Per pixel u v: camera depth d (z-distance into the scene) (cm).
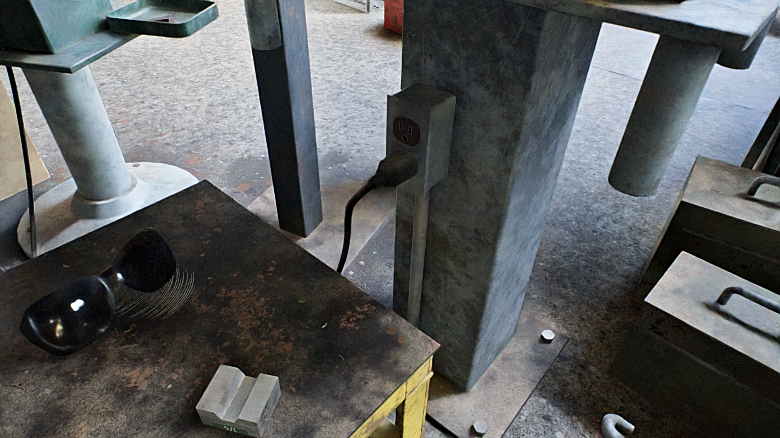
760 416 67.1
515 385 79.7
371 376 42.7
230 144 137.6
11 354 43.9
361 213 110.8
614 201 120.1
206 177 125.0
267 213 110.2
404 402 46.5
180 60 182.7
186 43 196.0
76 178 102.3
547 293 96.5
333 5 238.2
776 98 165.8
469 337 70.3
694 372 71.1
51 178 123.4
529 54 44.3
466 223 59.7
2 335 45.4
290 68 81.2
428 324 75.5
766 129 105.8
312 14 227.0
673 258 86.2
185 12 97.2
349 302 49.1
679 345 70.8
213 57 185.5
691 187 83.1
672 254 86.0
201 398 38.2
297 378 42.4
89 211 104.8
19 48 81.0
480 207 56.9
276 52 79.3
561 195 121.6
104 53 83.3
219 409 37.9
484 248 59.7
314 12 229.3
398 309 79.0
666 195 122.4
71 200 110.3
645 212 116.9
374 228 106.9
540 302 94.7
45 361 43.4
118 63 179.4
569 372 82.9
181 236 56.3
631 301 95.3
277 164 94.3
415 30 51.0
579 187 124.4
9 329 46.0
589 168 131.2
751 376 65.4
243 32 207.0
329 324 47.0
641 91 31.7
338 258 99.5
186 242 55.5
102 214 105.0
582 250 106.3
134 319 47.1
